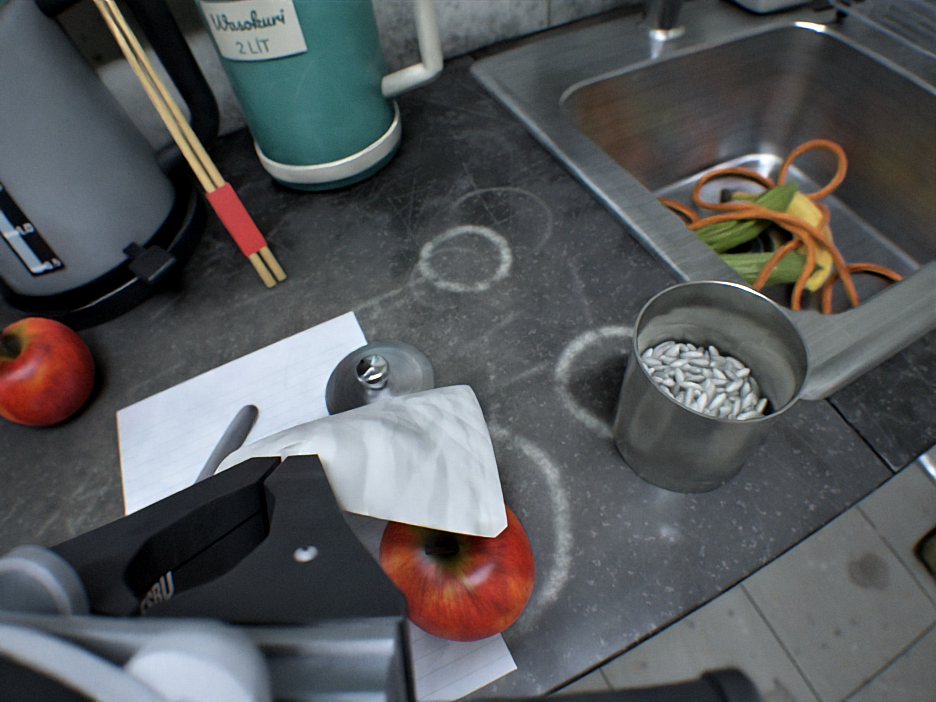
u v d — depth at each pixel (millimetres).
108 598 82
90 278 367
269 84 368
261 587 86
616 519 269
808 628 888
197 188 474
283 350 354
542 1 559
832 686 827
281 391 335
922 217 528
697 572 250
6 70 272
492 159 453
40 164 308
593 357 327
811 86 593
